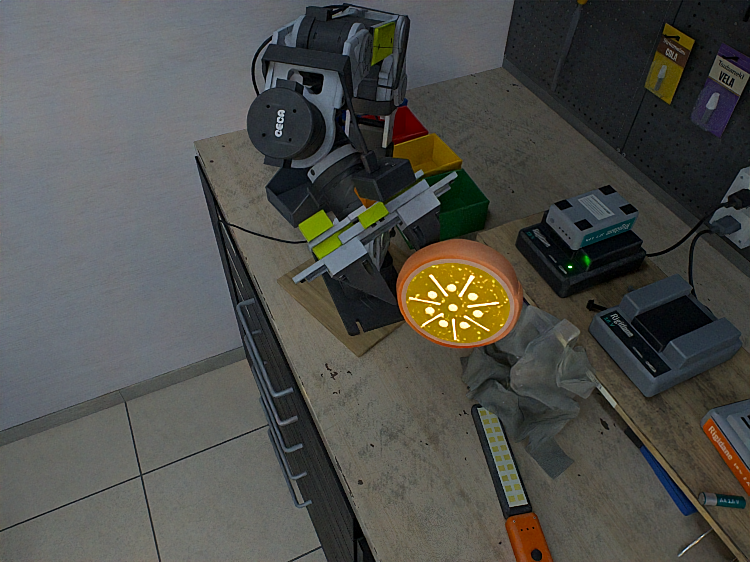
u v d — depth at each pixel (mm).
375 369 963
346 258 597
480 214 1147
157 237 1507
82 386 1770
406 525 801
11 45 1069
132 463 1765
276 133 522
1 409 1692
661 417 787
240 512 1676
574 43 1326
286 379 1072
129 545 1612
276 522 1660
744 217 1023
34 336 1559
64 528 1639
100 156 1290
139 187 1385
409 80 1506
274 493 1714
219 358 1951
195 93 1283
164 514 1669
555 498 829
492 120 1437
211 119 1343
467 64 1551
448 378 954
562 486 840
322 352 983
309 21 585
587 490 837
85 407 1833
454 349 992
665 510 820
